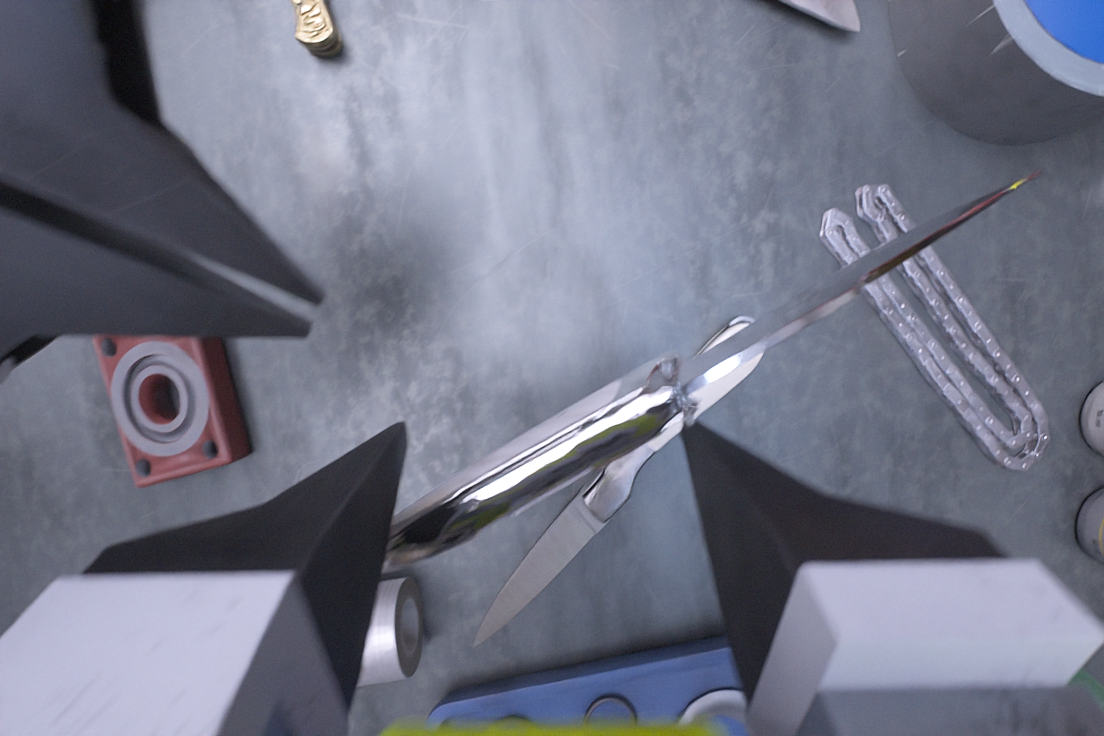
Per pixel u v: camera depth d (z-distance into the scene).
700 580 0.258
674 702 0.263
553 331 0.247
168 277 0.088
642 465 0.240
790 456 0.250
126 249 0.087
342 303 0.249
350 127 0.240
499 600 0.256
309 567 0.077
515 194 0.241
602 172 0.239
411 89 0.238
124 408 0.240
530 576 0.254
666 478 0.253
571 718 0.265
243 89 0.240
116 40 0.092
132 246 0.090
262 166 0.244
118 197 0.080
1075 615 0.065
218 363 0.246
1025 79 0.191
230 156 0.244
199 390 0.237
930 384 0.244
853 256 0.233
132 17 0.092
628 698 0.263
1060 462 0.246
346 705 0.091
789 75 0.232
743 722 0.260
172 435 0.243
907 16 0.218
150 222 0.083
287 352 0.253
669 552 0.257
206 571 0.076
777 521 0.084
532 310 0.247
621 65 0.234
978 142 0.232
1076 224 0.235
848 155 0.235
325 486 0.098
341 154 0.242
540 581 0.255
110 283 0.083
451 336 0.249
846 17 0.221
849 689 0.068
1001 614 0.066
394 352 0.251
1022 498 0.249
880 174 0.235
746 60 0.232
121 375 0.238
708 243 0.241
